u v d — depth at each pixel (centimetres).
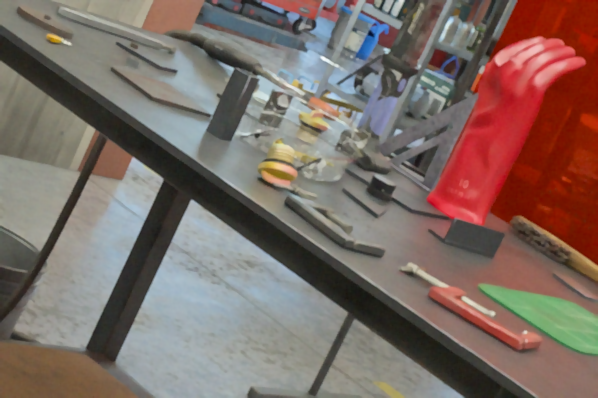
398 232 219.1
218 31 1140.0
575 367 186.0
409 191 256.2
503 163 246.1
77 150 561.8
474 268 217.8
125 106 221.4
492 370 169.8
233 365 431.6
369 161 256.0
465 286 203.7
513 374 170.1
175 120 227.5
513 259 237.7
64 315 411.9
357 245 195.3
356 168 255.3
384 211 226.9
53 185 532.9
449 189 249.8
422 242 219.7
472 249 229.4
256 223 205.0
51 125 550.2
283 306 511.0
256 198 200.4
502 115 247.0
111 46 266.4
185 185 215.2
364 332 522.7
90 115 231.2
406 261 202.9
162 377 398.4
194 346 433.1
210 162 209.6
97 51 255.5
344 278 193.3
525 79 245.6
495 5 759.5
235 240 568.2
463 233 227.3
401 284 188.9
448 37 686.0
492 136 247.2
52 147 554.5
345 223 203.0
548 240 254.7
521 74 246.0
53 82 238.4
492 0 758.7
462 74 765.7
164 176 218.3
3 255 353.6
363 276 184.7
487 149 247.1
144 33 297.9
